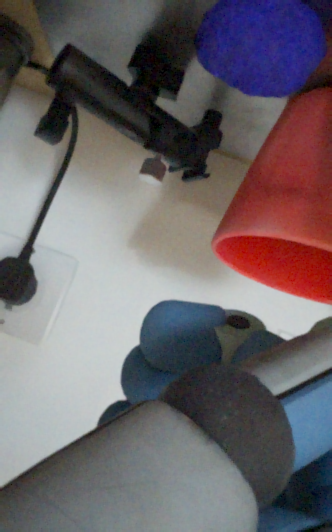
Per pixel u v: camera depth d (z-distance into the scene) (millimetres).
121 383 122
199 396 65
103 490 53
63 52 304
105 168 515
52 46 360
